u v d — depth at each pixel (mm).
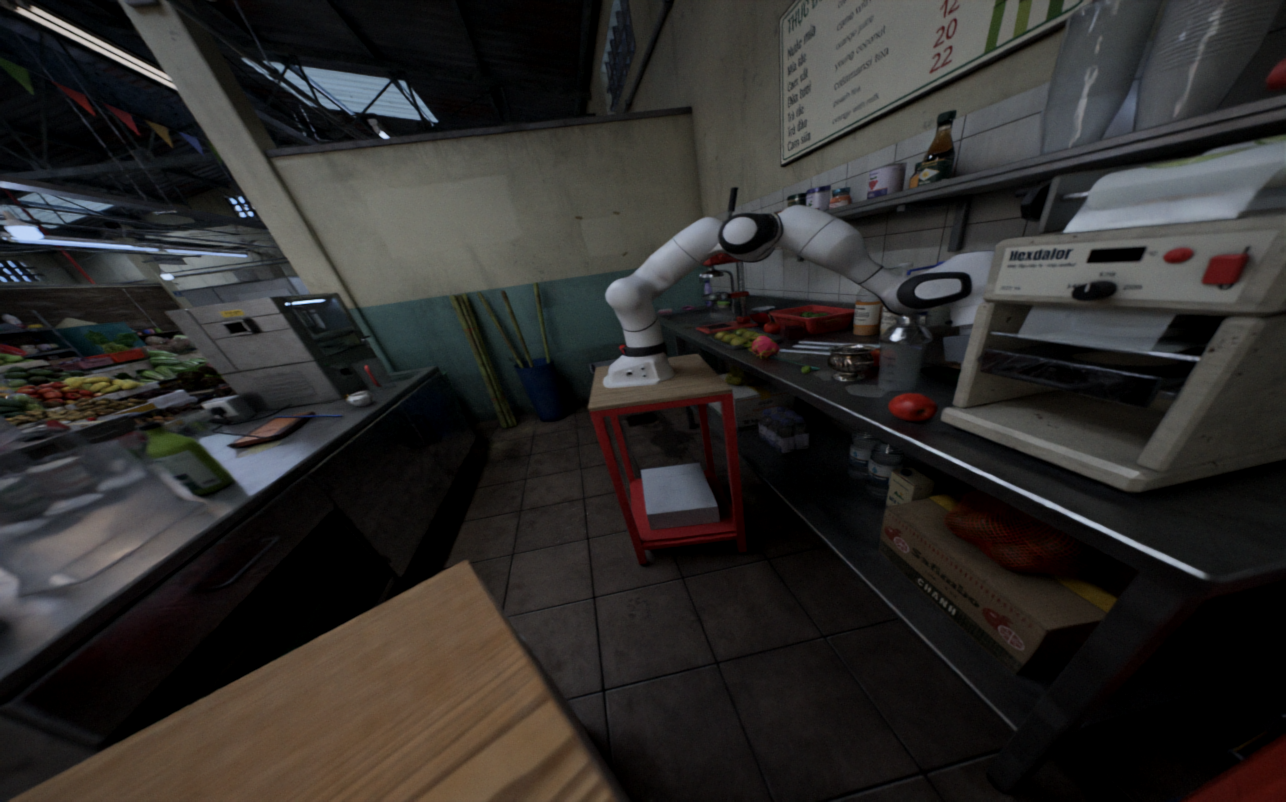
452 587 506
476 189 2233
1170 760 694
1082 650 471
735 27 1607
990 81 824
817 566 1215
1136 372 421
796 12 1254
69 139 6060
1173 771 681
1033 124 774
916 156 1024
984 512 729
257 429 1257
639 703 904
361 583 1193
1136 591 400
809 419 1833
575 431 2533
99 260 9170
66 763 514
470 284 2478
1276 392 368
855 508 1191
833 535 1095
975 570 729
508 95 5102
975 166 896
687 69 2122
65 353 5056
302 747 345
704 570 1262
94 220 8412
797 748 783
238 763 339
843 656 943
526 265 2478
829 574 1180
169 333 6472
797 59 1309
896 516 903
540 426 2706
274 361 1476
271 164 2018
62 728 485
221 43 3974
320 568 1137
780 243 824
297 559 1106
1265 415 384
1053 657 665
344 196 2146
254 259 9674
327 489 1029
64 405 3032
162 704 851
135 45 2375
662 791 748
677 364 1259
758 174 1762
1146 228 367
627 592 1218
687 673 955
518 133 2138
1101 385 421
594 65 4108
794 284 1738
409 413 1590
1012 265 479
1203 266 337
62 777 348
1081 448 465
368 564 1160
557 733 328
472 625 445
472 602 478
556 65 4311
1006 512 709
